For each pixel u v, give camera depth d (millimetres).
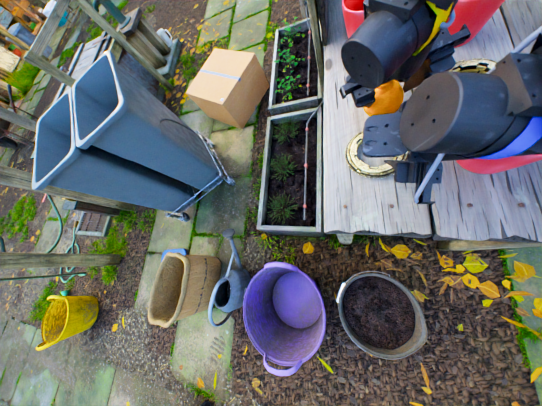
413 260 976
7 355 1936
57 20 1361
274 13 1947
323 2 430
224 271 1335
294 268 872
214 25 2291
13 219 2750
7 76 4691
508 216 296
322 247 1150
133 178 1024
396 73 271
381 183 375
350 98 451
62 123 1064
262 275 981
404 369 876
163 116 1047
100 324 1610
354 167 386
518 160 249
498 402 754
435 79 154
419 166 270
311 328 1019
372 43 185
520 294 809
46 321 1554
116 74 832
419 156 252
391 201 359
